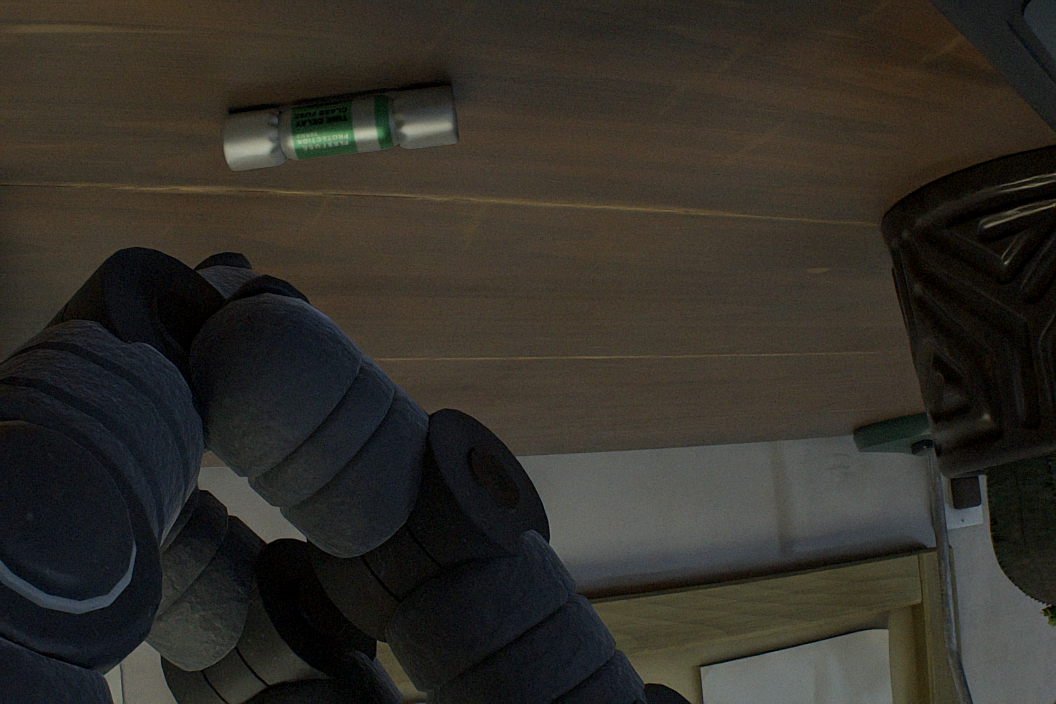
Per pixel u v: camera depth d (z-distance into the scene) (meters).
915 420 1.024
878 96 0.265
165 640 0.132
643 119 0.273
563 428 0.853
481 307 0.452
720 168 0.312
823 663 1.096
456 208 0.330
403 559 0.123
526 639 0.118
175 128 0.256
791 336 0.569
